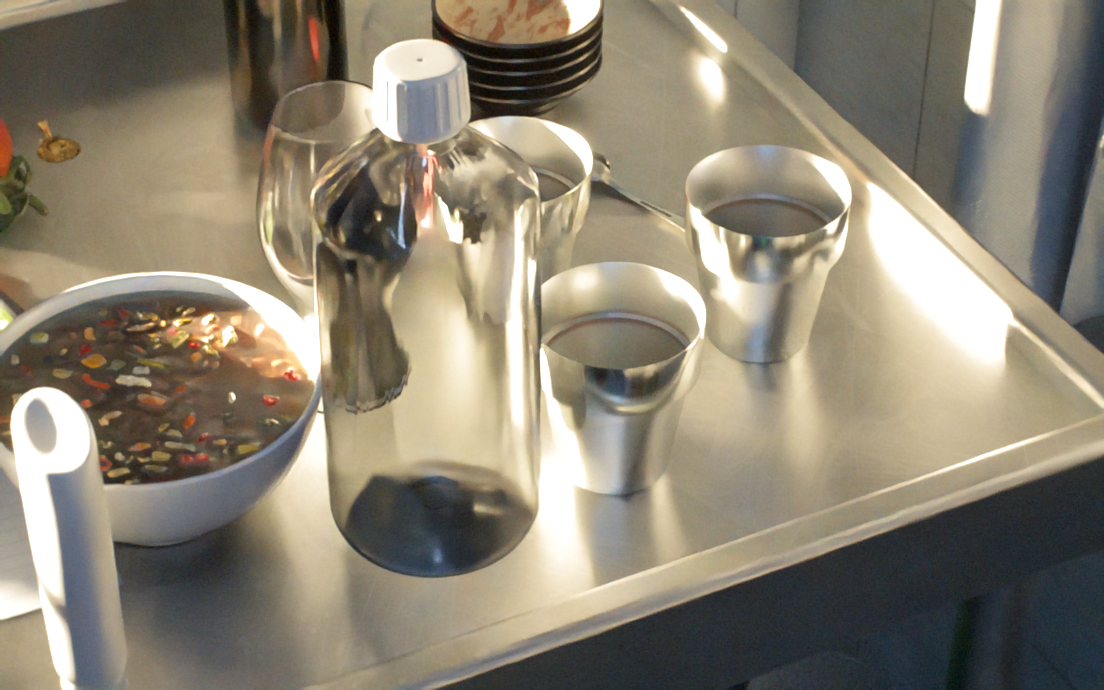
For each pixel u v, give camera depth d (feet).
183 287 3.300
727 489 3.272
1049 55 3.883
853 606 3.208
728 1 5.217
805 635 3.197
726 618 3.099
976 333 3.550
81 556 2.682
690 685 3.145
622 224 3.769
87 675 2.823
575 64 3.915
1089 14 3.918
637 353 3.314
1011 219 4.073
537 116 4.018
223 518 3.052
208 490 2.975
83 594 2.724
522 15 4.024
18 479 3.013
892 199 3.741
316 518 3.223
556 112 4.028
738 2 5.232
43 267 3.674
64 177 3.869
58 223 3.767
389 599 3.100
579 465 3.236
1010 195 4.038
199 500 2.983
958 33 4.758
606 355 3.322
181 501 2.973
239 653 3.022
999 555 3.293
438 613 3.080
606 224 3.769
